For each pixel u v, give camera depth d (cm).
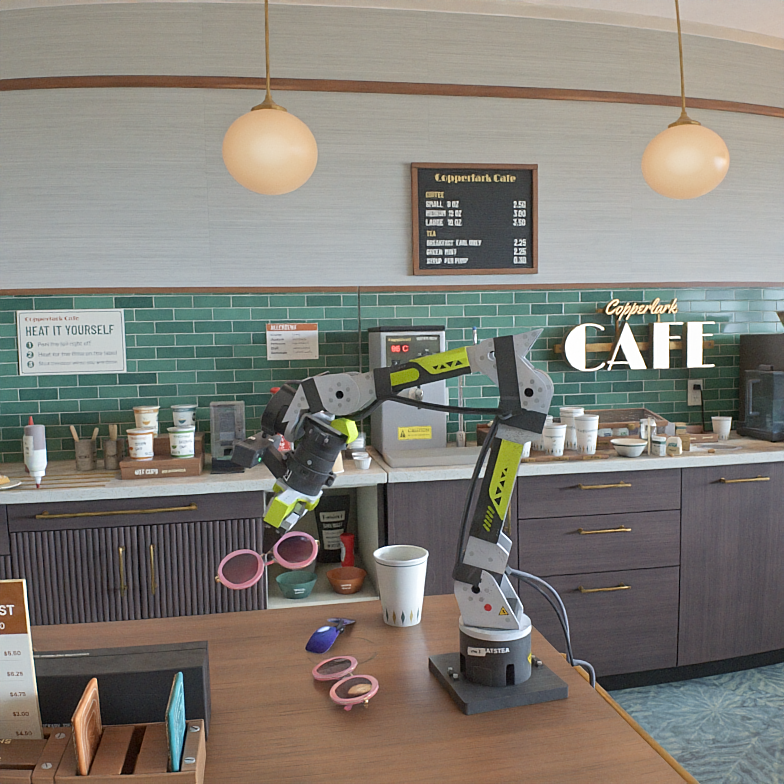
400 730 85.9
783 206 334.9
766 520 276.9
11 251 282.3
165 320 292.5
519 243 313.5
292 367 301.9
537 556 262.4
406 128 303.9
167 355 293.5
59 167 283.0
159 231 290.8
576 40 313.2
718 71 325.2
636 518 267.7
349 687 92.6
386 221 305.2
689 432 308.8
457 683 94.1
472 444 307.9
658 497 268.6
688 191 276.5
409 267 308.1
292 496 97.2
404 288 306.9
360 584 261.2
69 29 279.6
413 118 304.1
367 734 85.2
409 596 116.2
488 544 93.5
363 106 300.5
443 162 305.2
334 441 98.1
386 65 300.8
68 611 237.2
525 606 263.0
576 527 264.1
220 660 106.1
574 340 313.5
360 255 304.4
